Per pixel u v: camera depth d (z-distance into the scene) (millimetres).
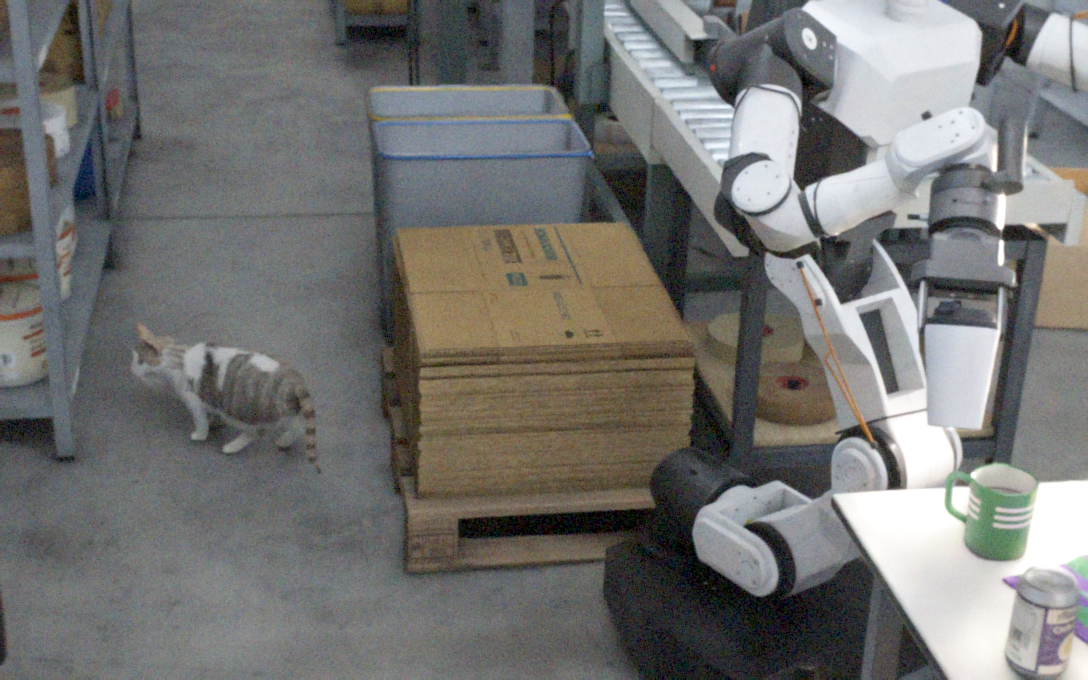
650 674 2957
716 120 3620
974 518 2040
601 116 5286
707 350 3803
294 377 3624
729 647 2843
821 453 3423
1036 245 3295
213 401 3718
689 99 3842
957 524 2120
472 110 4420
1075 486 2224
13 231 3556
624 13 4569
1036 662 1800
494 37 6887
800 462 3424
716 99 3764
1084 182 4789
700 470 3036
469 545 3402
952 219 2033
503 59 4795
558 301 3438
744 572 2880
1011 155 2059
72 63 4654
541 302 3430
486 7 7220
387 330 4216
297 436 3766
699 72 3930
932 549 2062
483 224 3953
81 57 4651
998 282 1998
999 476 2074
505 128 4133
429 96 4387
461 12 5608
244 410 3638
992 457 3495
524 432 3296
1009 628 1823
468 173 3888
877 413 2594
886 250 3252
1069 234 3256
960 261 2016
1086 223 4497
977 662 1844
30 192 3463
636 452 3354
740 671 2780
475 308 3390
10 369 3717
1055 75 2552
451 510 3292
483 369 3220
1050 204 3222
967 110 2068
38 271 3535
